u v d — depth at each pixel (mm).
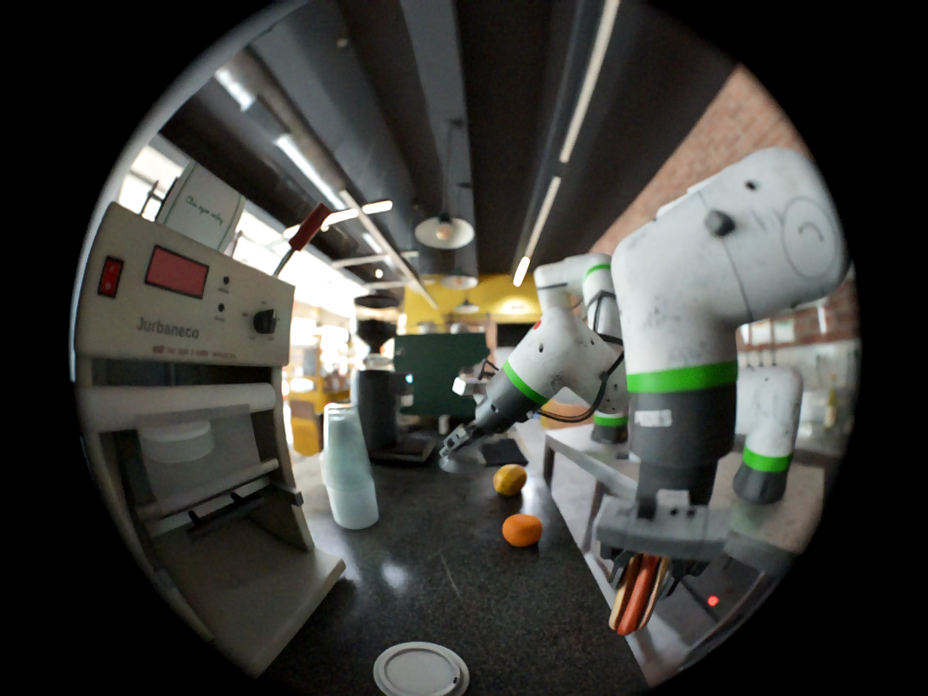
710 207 61
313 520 288
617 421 624
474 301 4266
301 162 950
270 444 189
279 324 195
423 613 141
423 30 290
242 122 491
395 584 187
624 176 1423
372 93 759
